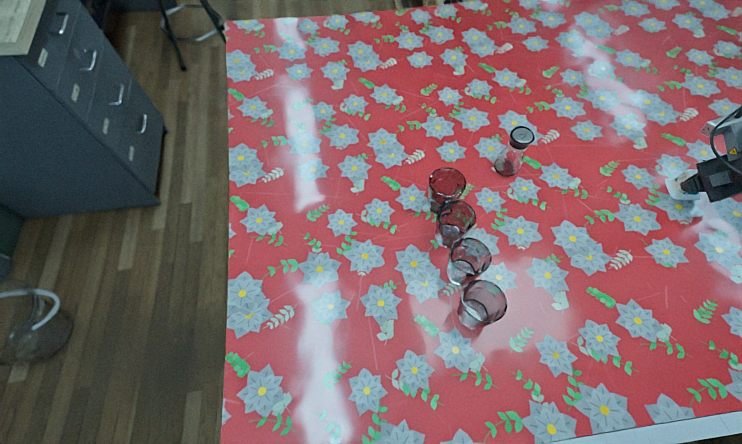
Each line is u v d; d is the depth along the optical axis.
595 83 1.097
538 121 1.023
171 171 2.024
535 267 0.808
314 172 0.921
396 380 0.688
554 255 0.824
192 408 1.476
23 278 1.719
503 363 0.709
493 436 0.652
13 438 1.432
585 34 1.203
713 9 1.260
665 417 0.679
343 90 1.067
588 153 0.970
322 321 0.737
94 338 1.599
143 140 1.822
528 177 0.929
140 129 1.814
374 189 0.901
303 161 0.937
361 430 0.649
